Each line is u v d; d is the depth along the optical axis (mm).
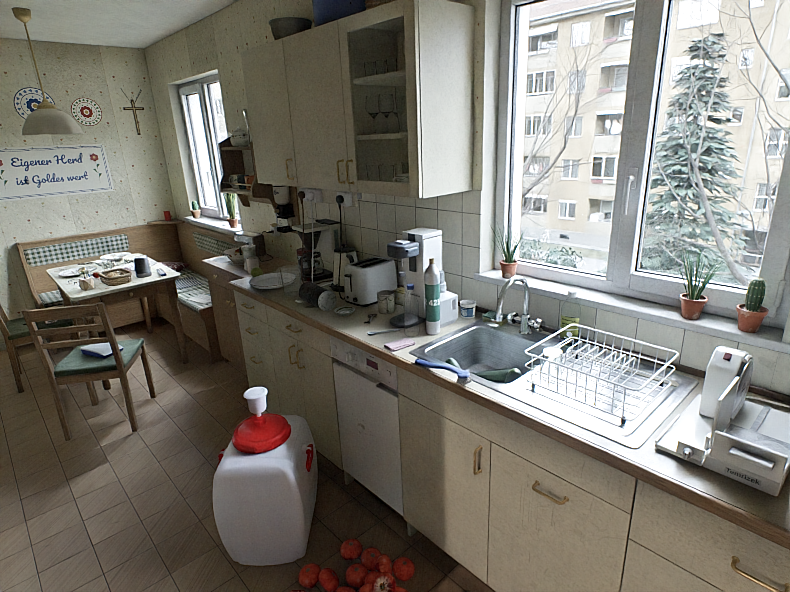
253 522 1914
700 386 1506
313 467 2180
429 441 1798
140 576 1974
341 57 1990
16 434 2992
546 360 1457
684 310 1562
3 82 3886
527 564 1573
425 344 1877
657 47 1495
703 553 1122
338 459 2393
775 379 1417
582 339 1700
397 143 2297
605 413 1394
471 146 2005
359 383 2062
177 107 4396
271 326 2586
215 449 2765
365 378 1962
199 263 4788
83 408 3256
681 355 1598
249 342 2870
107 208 4577
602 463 1263
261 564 1991
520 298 2024
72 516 2310
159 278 3520
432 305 1923
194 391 3416
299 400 2556
